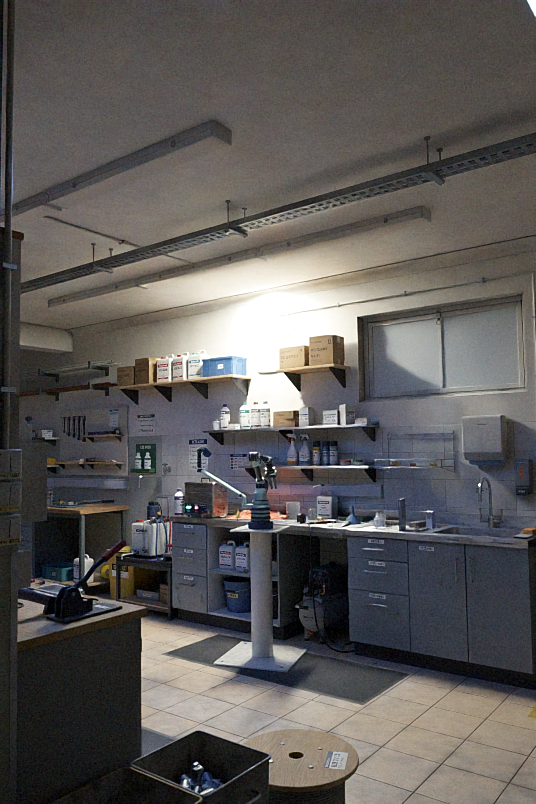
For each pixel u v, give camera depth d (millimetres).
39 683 1882
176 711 3575
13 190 3497
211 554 5336
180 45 2271
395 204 3782
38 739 1870
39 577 6826
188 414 6324
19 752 1821
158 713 3551
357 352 5226
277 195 3623
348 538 4513
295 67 2413
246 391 5889
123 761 2110
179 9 2085
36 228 4092
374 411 5112
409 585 4227
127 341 6909
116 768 2086
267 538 4489
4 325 1811
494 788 2711
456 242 4497
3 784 1757
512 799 2623
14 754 1786
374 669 4199
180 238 3930
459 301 4757
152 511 6162
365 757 3006
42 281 4786
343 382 5270
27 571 1848
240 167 3258
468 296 4696
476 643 3949
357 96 2618
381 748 3094
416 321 5056
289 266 5024
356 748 3098
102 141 2963
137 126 2832
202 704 3669
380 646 4406
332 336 5112
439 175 3033
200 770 2169
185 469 6308
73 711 1969
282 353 5382
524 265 4467
